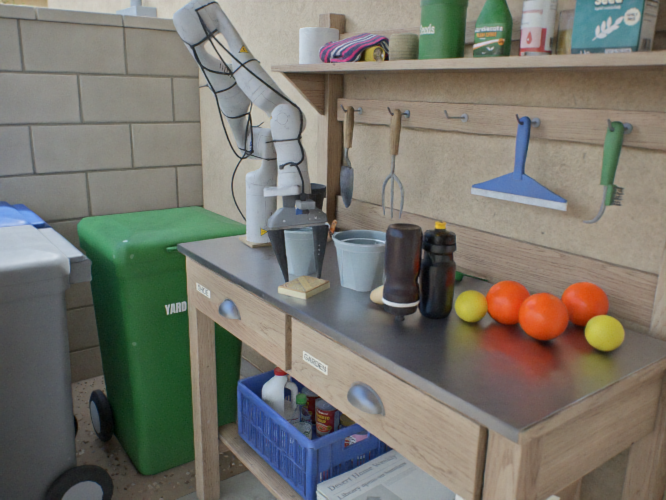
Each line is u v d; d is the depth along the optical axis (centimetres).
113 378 212.4
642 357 106.6
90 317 272.1
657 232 118.9
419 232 114.4
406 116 166.3
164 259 184.1
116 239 181.2
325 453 160.7
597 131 122.6
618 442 109.2
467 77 151.7
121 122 261.4
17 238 175.7
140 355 190.7
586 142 124.9
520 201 134.7
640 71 117.2
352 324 118.7
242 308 148.3
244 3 235.3
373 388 109.1
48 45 237.8
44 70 238.9
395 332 115.2
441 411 95.4
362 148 189.2
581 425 98.9
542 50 117.4
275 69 179.2
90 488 182.9
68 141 250.0
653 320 115.2
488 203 151.8
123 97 259.4
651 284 118.1
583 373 100.0
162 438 205.1
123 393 204.4
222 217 213.7
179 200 285.3
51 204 251.5
